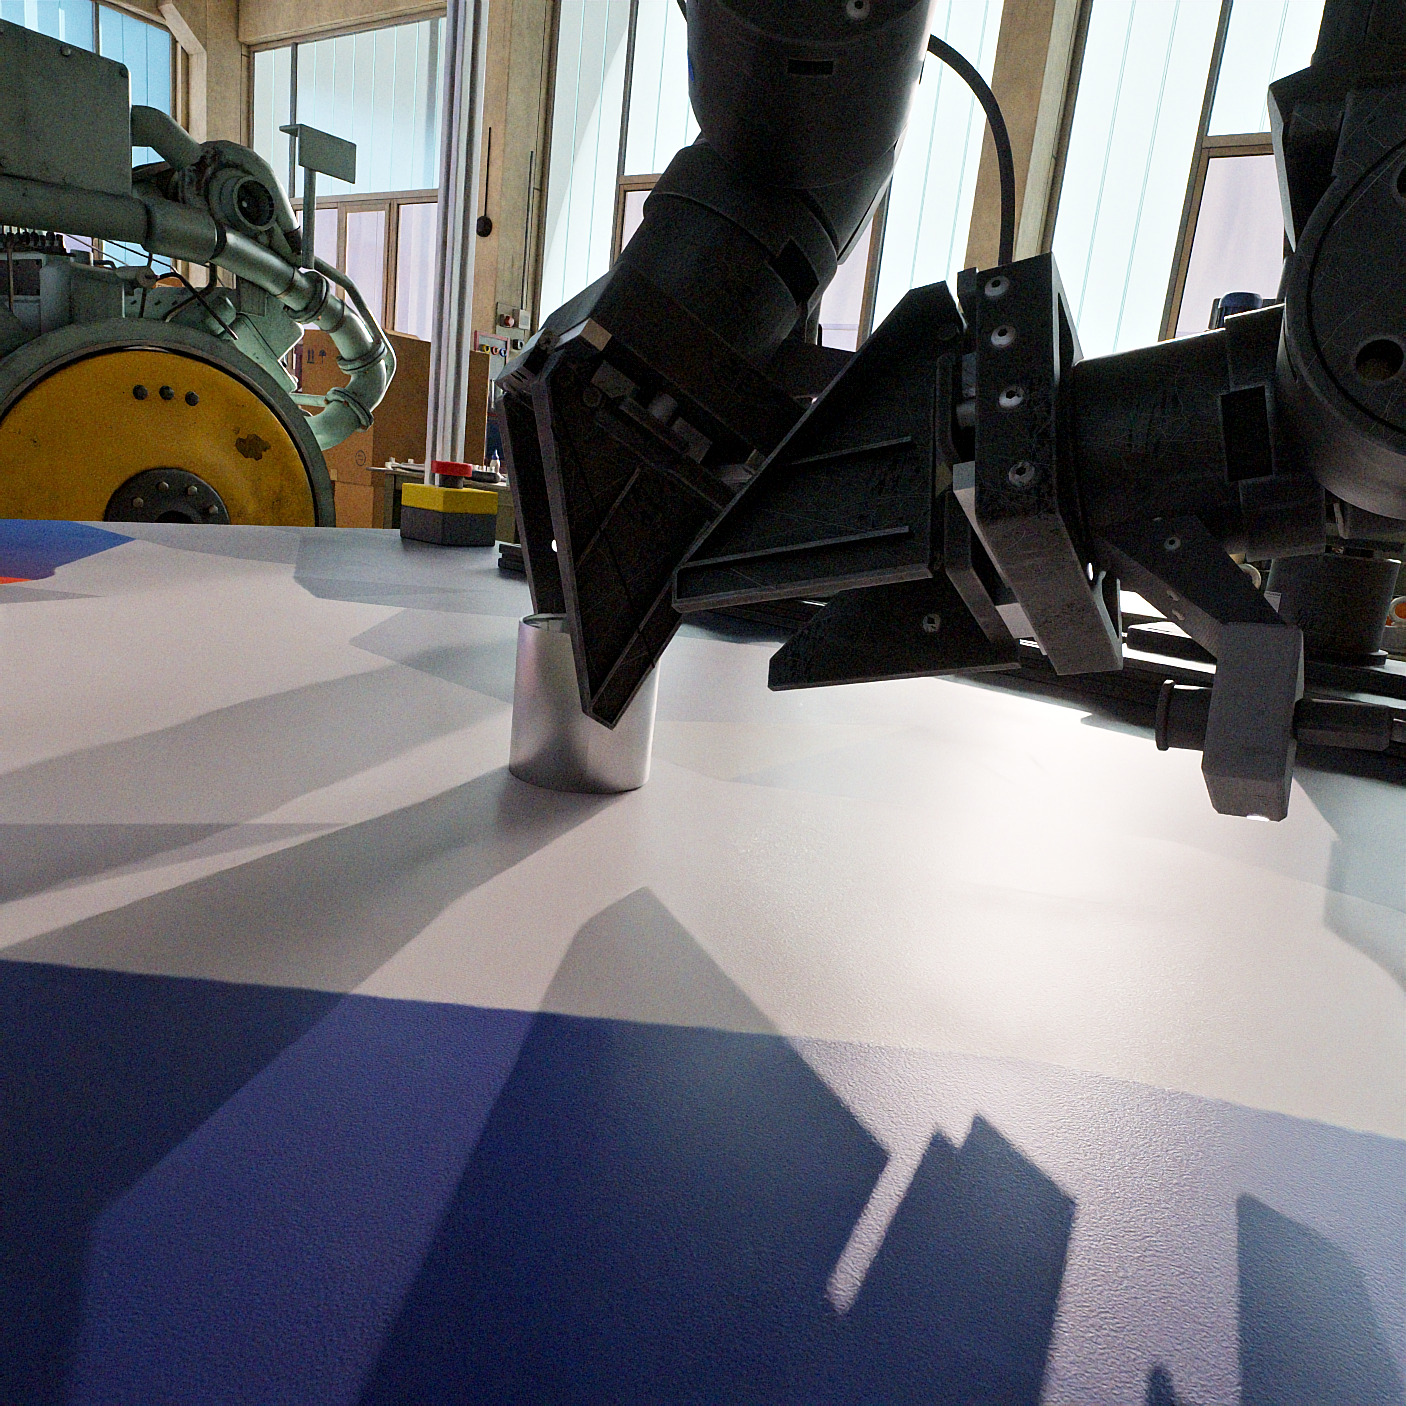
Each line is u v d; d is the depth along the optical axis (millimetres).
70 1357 116
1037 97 5828
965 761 419
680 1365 124
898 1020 210
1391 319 172
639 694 329
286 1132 157
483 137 8044
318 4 9293
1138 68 5937
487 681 467
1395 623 2013
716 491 314
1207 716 242
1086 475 260
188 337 2053
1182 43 5803
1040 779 404
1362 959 265
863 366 281
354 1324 125
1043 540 245
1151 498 256
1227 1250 154
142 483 2015
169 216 1993
